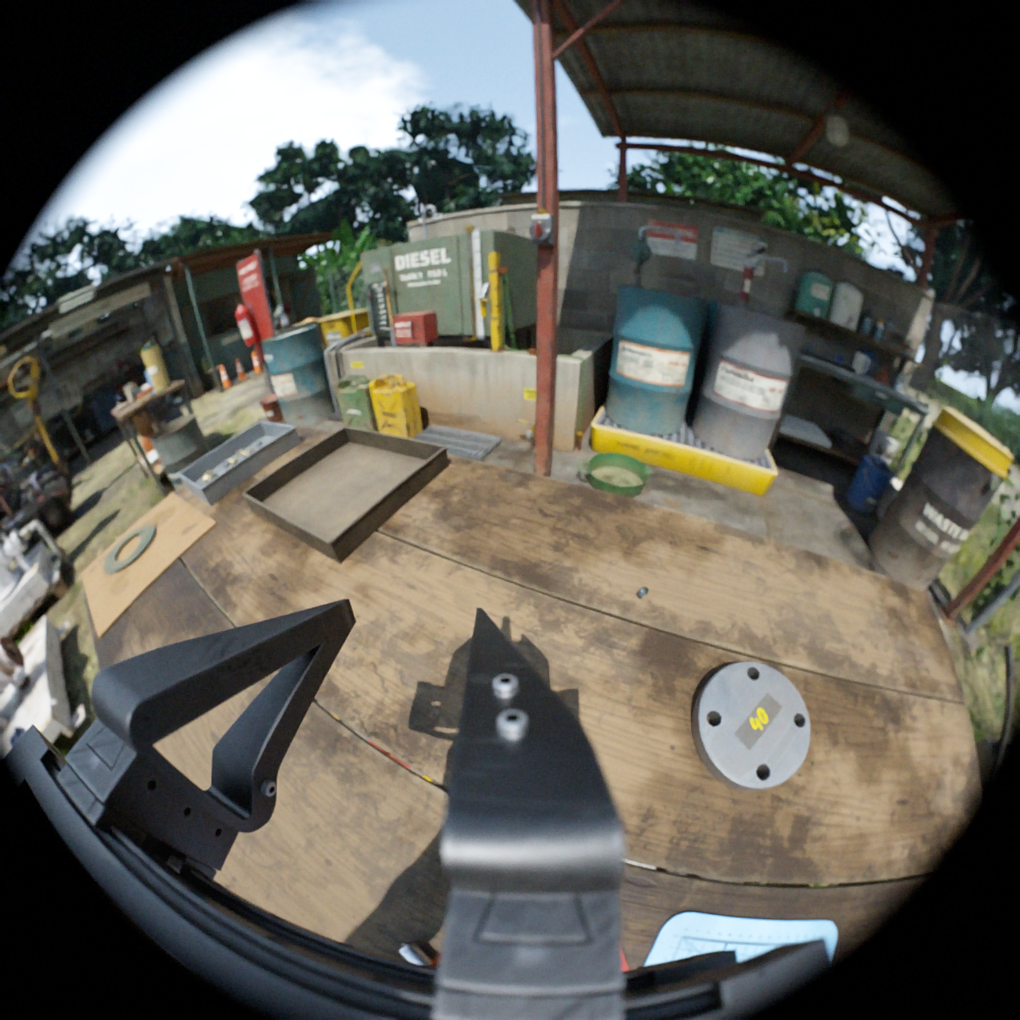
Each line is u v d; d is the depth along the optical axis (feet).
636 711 0.852
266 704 0.229
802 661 0.876
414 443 1.912
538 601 1.184
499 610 1.159
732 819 0.556
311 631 0.273
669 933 0.352
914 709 0.576
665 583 1.216
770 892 0.360
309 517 1.569
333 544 1.270
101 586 1.117
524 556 1.356
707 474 6.300
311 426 9.203
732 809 0.577
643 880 0.483
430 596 1.209
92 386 12.520
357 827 0.600
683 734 0.776
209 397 15.282
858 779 0.501
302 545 1.425
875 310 4.601
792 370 4.636
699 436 6.413
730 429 5.667
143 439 6.701
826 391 6.728
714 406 5.770
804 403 7.312
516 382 6.750
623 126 4.898
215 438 9.580
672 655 0.981
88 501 7.068
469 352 6.759
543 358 4.447
